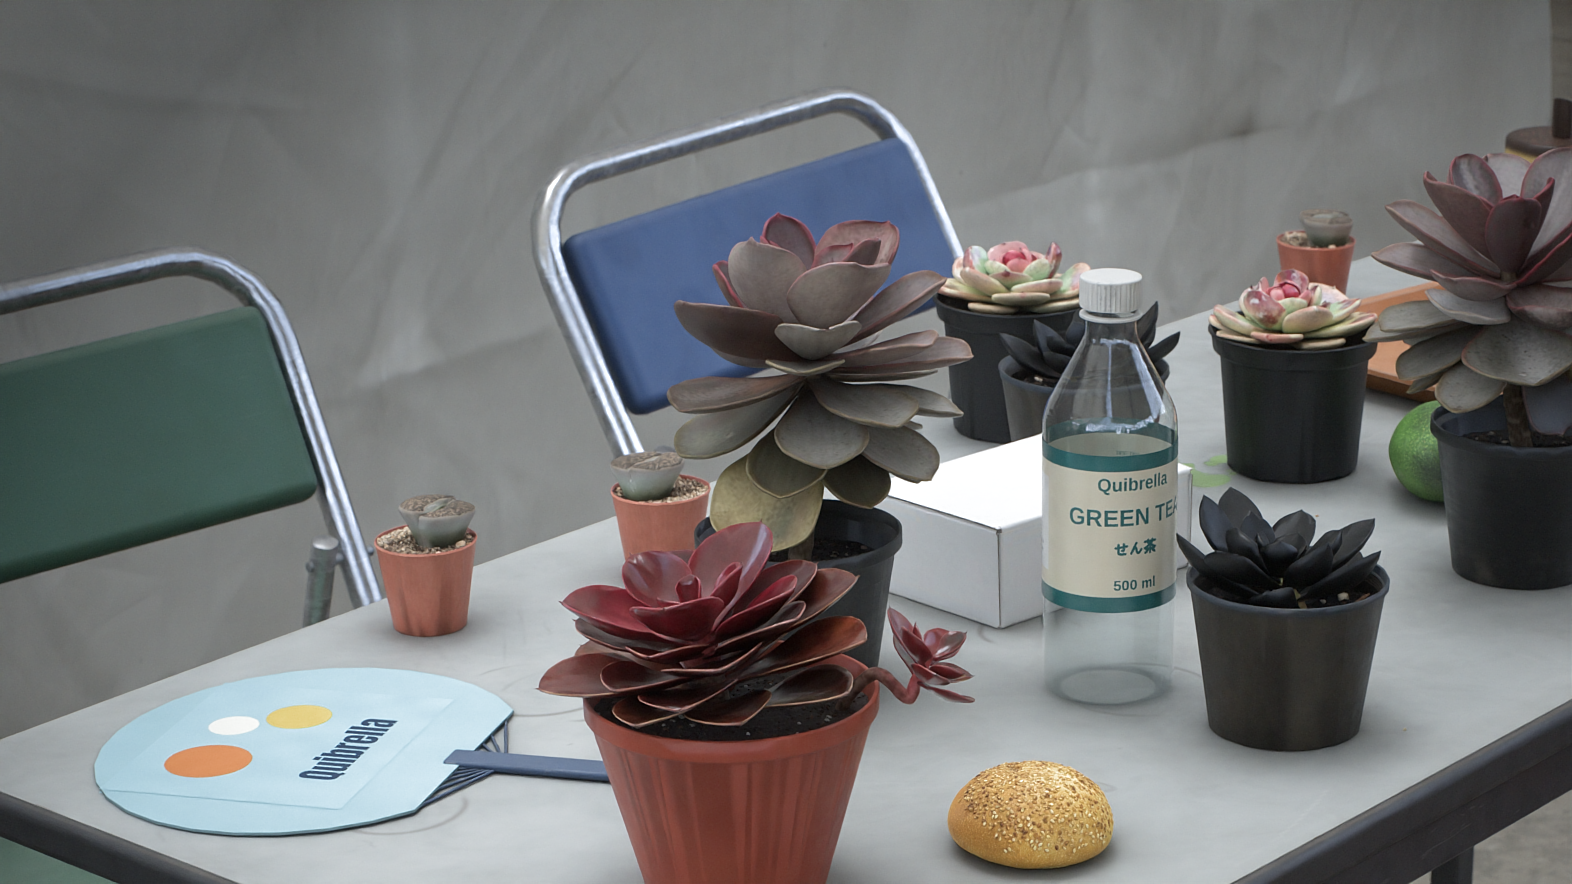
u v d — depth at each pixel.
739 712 1.605
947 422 2.371
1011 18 3.893
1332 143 4.430
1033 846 1.706
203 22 3.078
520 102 3.400
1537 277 1.993
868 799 1.800
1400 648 1.987
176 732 1.885
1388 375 2.392
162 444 2.496
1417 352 2.039
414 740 1.869
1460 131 4.659
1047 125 4.002
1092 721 1.892
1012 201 3.989
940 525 2.025
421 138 3.320
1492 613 2.037
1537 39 4.766
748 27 3.611
